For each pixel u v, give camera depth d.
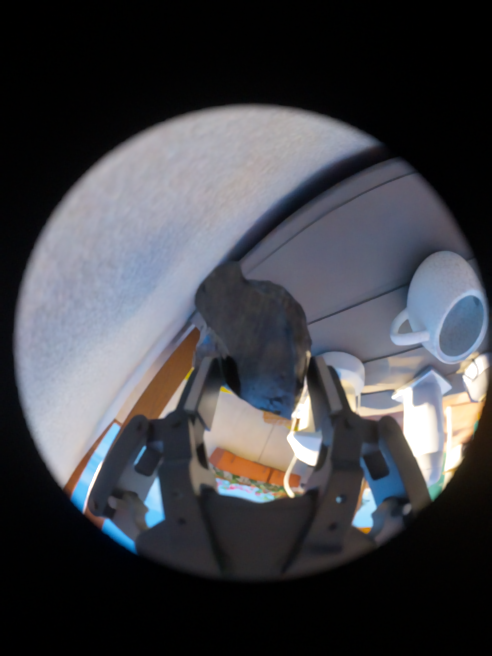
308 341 0.077
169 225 0.059
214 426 1.193
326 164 0.083
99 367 0.103
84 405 0.101
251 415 1.445
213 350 0.104
